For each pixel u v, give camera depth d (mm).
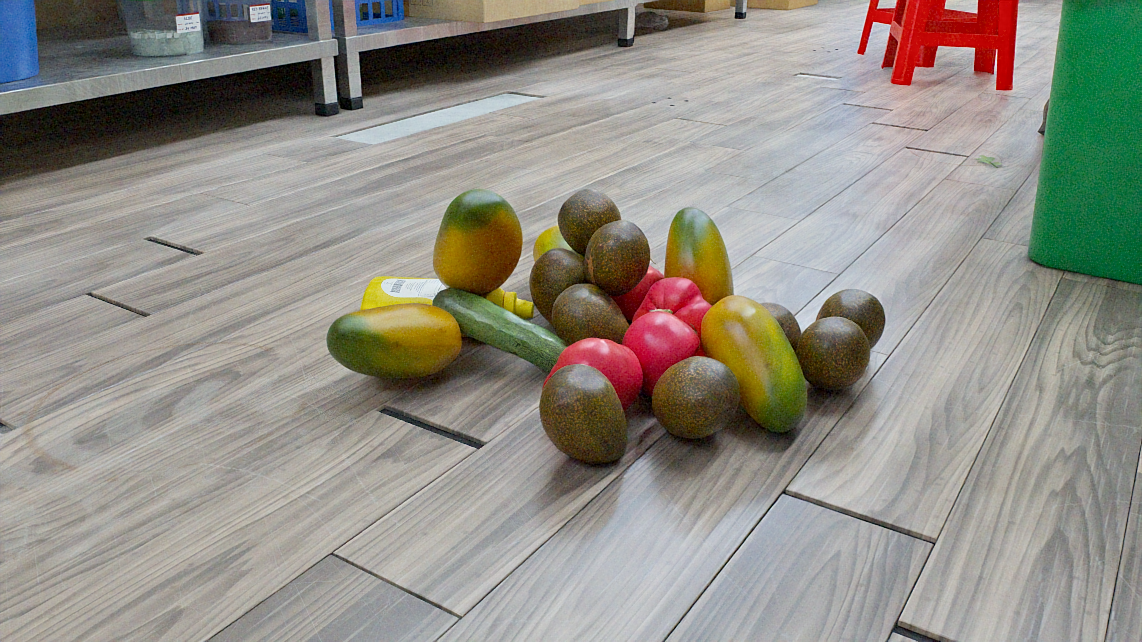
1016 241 1420
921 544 745
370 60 2936
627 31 3210
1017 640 646
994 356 1057
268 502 788
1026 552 735
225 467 836
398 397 958
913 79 2728
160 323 1116
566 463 849
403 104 2309
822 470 842
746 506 791
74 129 2053
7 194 1599
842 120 2195
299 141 1954
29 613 660
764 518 776
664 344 905
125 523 759
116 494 795
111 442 871
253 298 1188
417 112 2225
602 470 839
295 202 1563
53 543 733
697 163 1817
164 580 696
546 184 1672
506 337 988
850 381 939
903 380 1002
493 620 663
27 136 1992
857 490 813
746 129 2093
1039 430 907
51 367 1008
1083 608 676
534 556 728
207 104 2302
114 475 822
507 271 1031
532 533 754
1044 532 759
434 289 1077
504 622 661
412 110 2245
